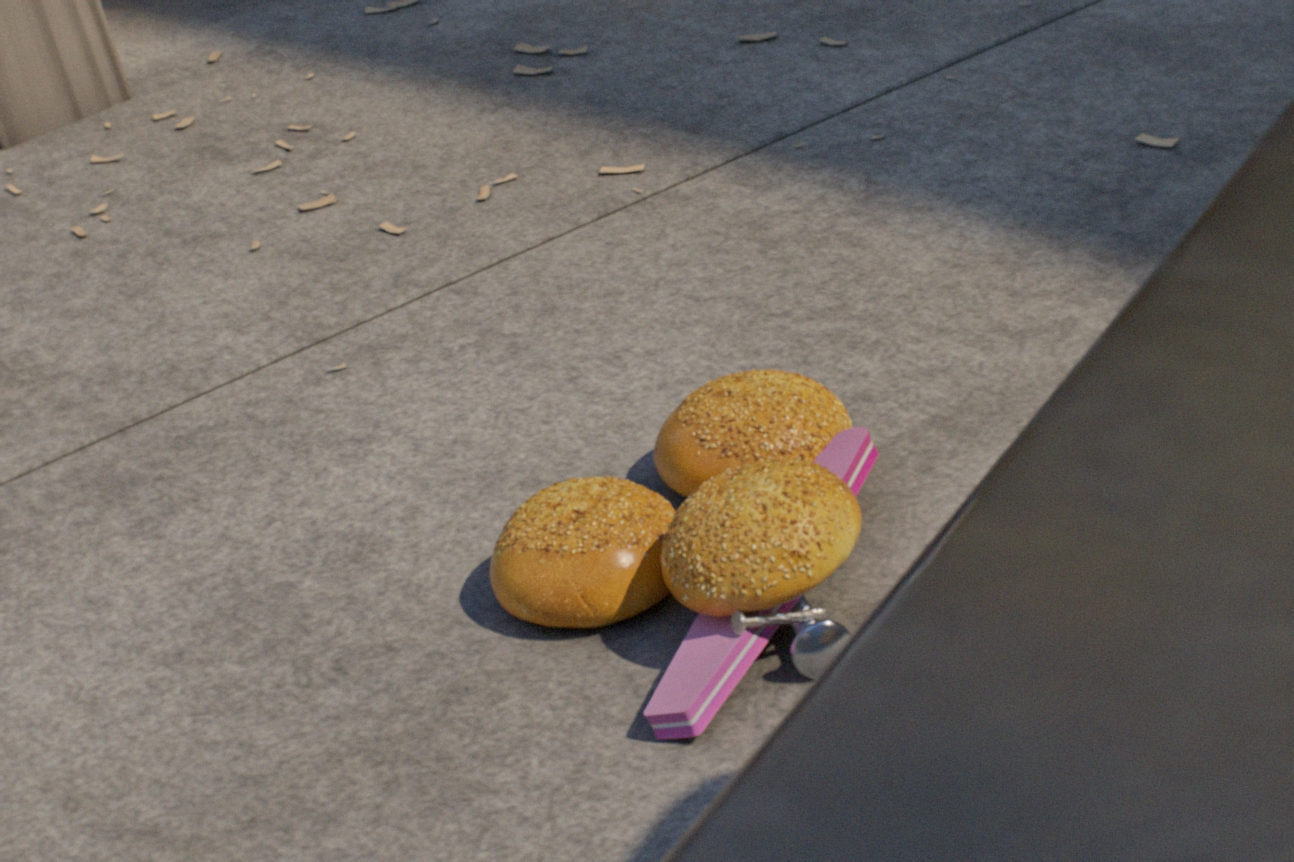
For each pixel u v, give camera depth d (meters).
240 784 1.012
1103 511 0.384
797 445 1.128
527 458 1.204
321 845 0.972
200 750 1.036
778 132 1.489
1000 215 1.359
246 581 1.143
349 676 1.068
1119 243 1.313
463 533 1.154
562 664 1.056
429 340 1.321
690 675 1.009
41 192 1.561
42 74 1.643
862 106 1.506
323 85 1.649
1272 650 0.348
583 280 1.357
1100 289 1.273
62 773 1.034
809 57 1.581
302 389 1.293
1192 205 1.340
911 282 1.306
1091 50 1.536
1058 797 0.328
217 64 1.710
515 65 1.634
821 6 1.654
